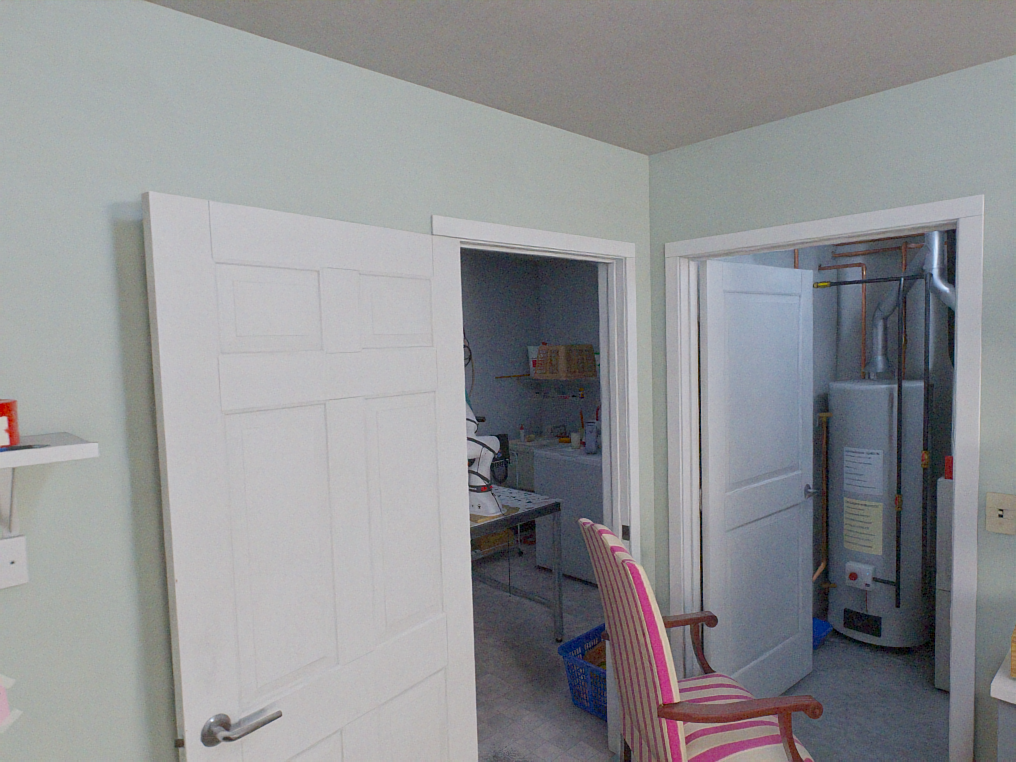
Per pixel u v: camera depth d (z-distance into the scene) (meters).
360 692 1.589
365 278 1.589
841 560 3.523
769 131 2.194
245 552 1.350
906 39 1.596
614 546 1.880
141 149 1.319
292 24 1.430
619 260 2.468
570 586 4.459
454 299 1.829
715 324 2.584
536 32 1.501
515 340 5.639
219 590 1.302
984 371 1.800
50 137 1.213
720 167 2.332
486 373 5.415
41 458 0.991
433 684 1.796
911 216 1.894
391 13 1.395
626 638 2.027
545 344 5.577
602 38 1.541
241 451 1.339
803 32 1.542
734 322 2.677
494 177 1.989
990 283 1.777
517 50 1.591
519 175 2.063
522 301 5.685
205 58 1.399
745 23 1.488
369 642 1.609
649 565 2.633
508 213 2.034
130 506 1.322
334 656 1.536
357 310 1.562
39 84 1.199
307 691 1.470
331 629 1.527
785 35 1.555
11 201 1.175
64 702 1.253
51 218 1.217
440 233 1.837
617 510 2.543
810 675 3.207
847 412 3.436
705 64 1.707
